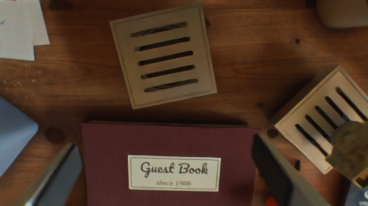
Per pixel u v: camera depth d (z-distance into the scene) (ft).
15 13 0.869
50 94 0.955
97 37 0.902
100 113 0.979
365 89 0.976
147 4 0.875
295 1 0.883
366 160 0.692
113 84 0.950
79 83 0.946
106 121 0.969
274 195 0.264
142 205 0.999
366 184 0.695
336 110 0.959
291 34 0.913
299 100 0.866
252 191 0.992
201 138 0.925
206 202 1.001
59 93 0.954
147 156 0.940
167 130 0.914
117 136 0.916
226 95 0.971
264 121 1.003
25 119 0.924
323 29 0.911
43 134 0.998
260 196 1.099
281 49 0.927
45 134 0.998
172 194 0.988
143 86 0.829
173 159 0.945
